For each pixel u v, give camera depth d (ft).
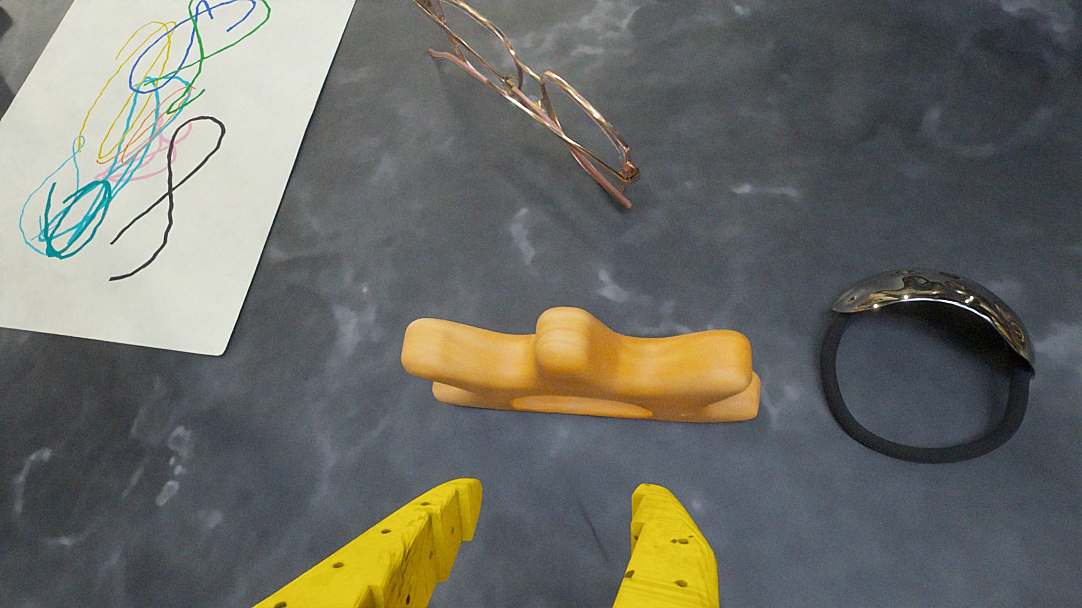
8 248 0.952
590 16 0.928
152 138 0.993
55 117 1.062
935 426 0.613
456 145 0.873
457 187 0.843
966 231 0.689
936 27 0.808
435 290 0.783
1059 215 0.677
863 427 0.611
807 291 0.694
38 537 0.743
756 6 0.878
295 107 0.961
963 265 0.674
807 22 0.850
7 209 0.989
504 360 0.552
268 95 0.982
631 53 0.884
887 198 0.722
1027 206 0.687
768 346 0.677
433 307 0.773
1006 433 0.575
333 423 0.733
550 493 0.655
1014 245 0.672
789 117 0.792
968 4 0.814
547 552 0.632
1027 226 0.678
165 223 0.912
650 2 0.918
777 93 0.810
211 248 0.875
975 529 0.571
